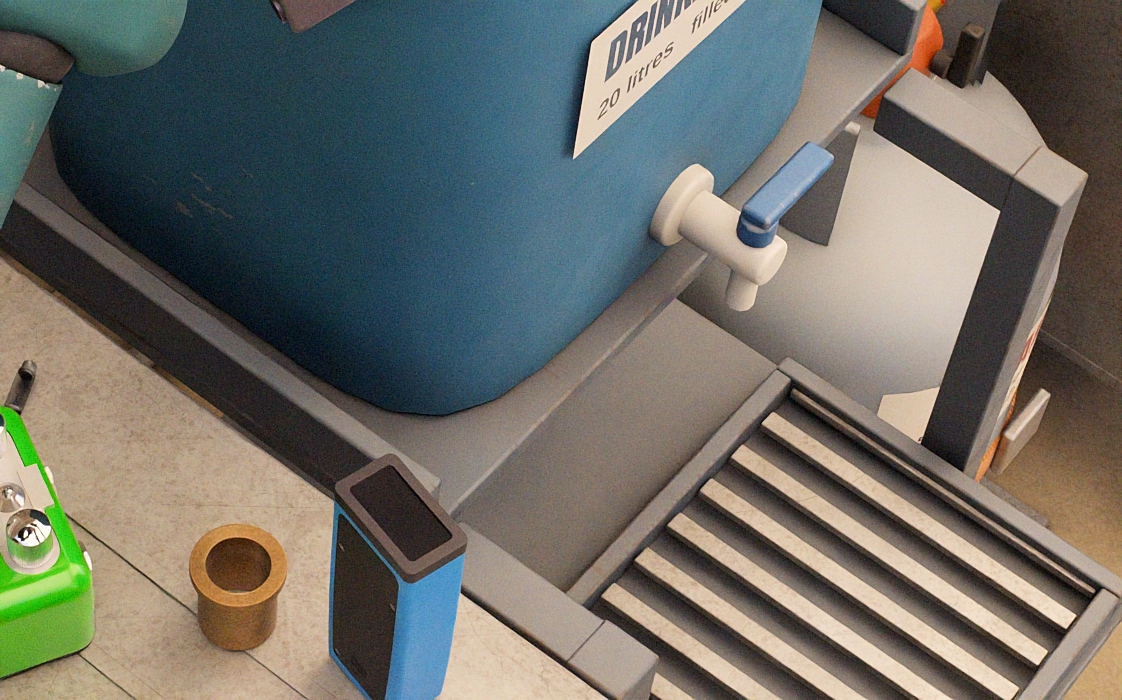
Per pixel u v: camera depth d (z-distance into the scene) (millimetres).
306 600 1127
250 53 1136
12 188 830
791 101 1378
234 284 1260
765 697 1474
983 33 1706
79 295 1285
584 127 1147
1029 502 2260
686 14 1172
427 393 1246
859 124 1786
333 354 1246
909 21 1408
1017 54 1992
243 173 1197
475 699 1108
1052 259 1451
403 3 1058
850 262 1769
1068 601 1546
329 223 1180
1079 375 2344
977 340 1499
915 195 1786
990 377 1511
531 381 1280
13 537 1050
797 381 1594
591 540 1538
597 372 1295
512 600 1224
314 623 1121
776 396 1587
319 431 1218
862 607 1519
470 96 1092
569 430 1581
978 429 1546
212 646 1110
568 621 1220
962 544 1546
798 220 1765
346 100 1116
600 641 1215
